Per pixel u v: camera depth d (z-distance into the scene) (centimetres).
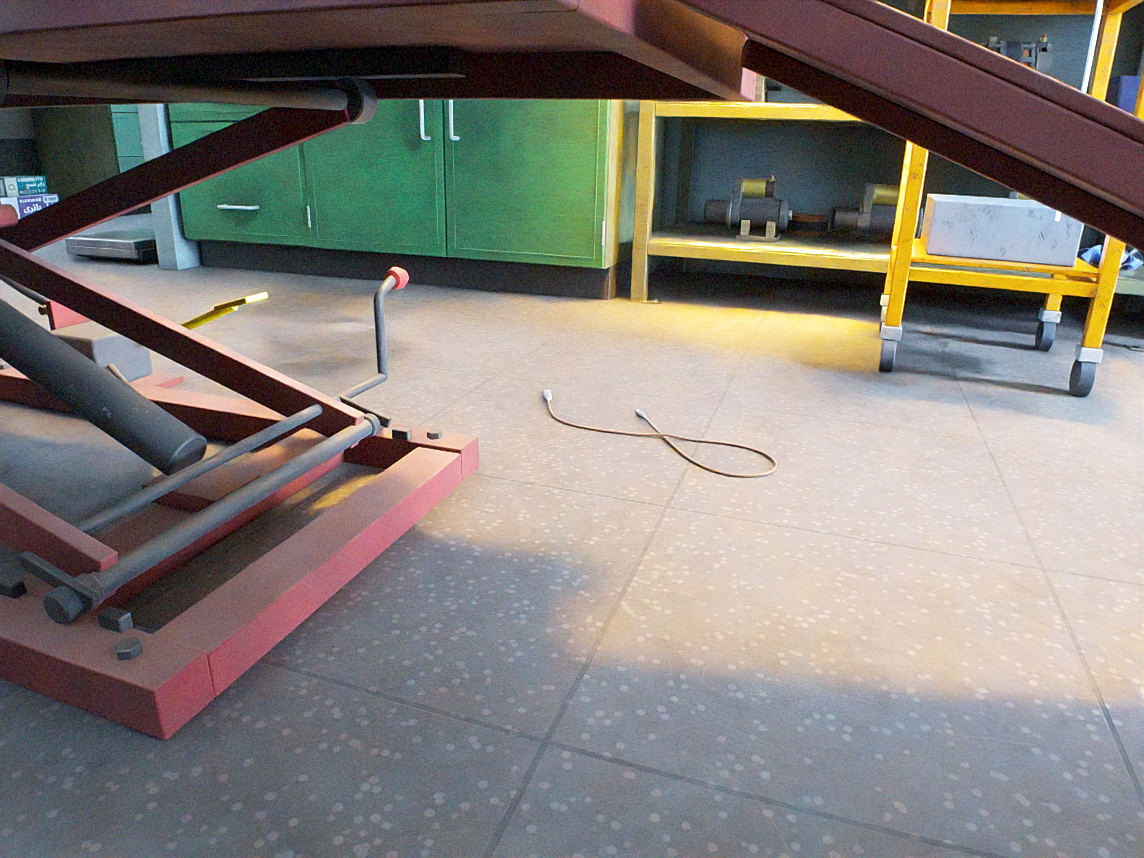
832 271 240.7
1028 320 195.0
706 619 68.3
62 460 97.6
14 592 60.1
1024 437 113.5
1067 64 202.2
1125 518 88.4
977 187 219.5
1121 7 134.6
